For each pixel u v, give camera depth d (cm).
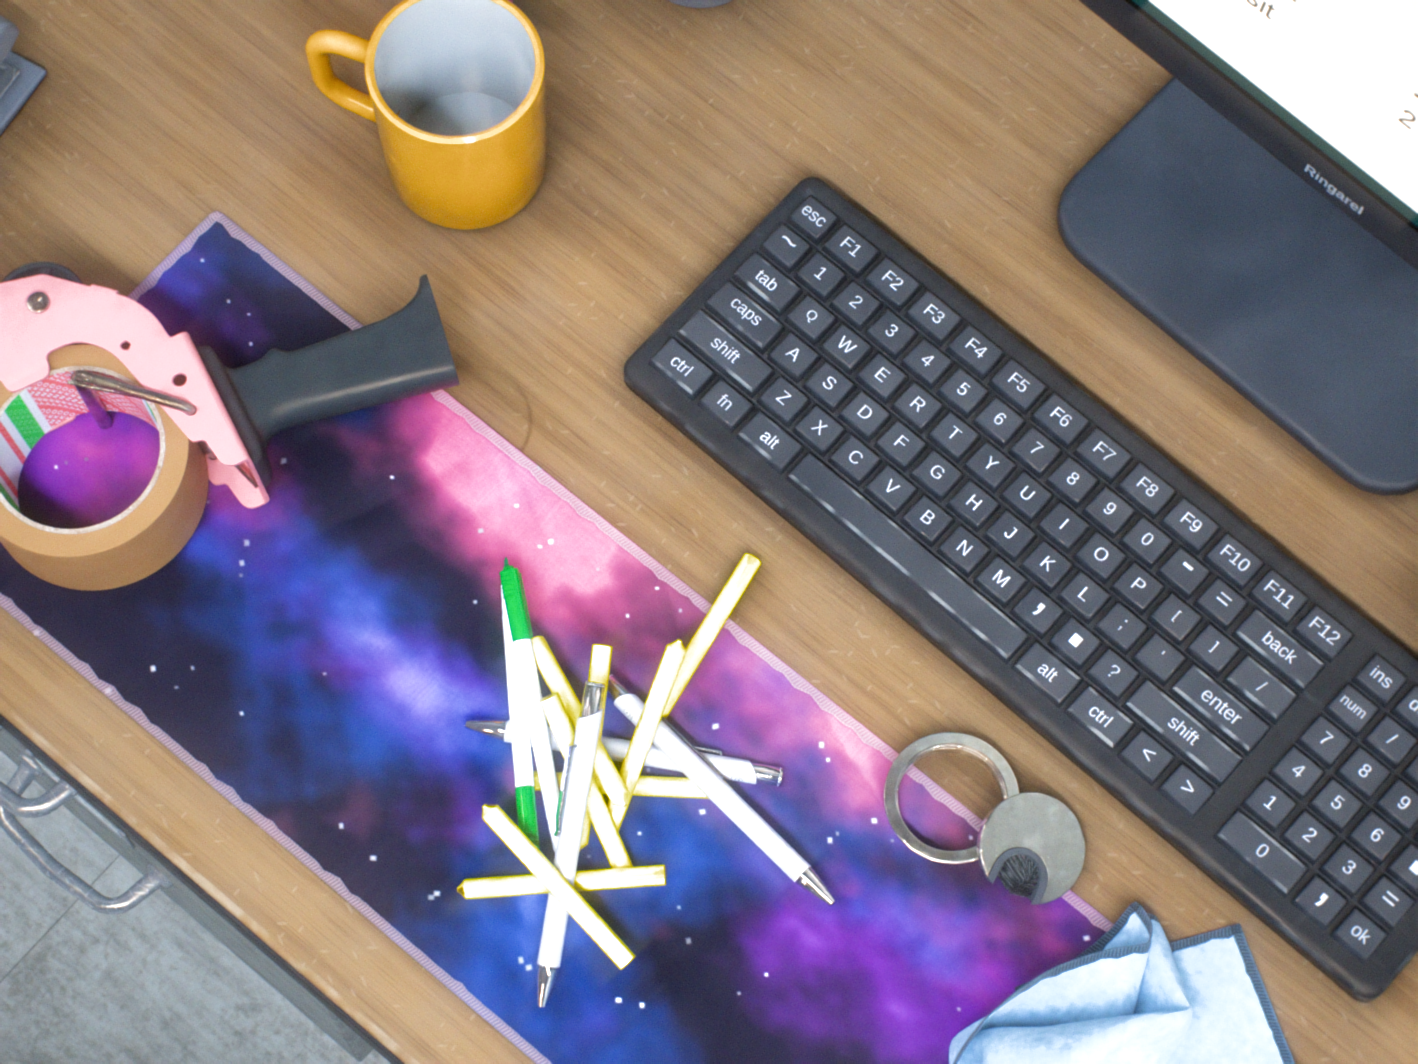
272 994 198.2
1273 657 127.1
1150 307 133.5
